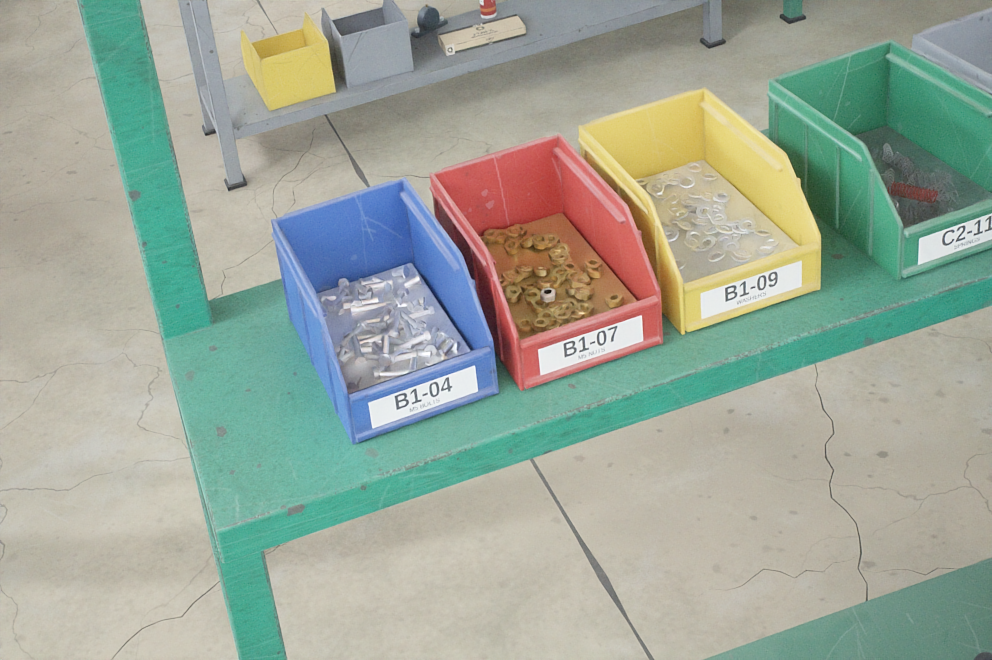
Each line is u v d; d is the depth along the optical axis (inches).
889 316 38.59
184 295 42.01
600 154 41.48
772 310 39.12
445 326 39.75
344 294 41.62
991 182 41.14
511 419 36.99
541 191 43.07
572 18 179.06
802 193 39.17
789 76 43.29
